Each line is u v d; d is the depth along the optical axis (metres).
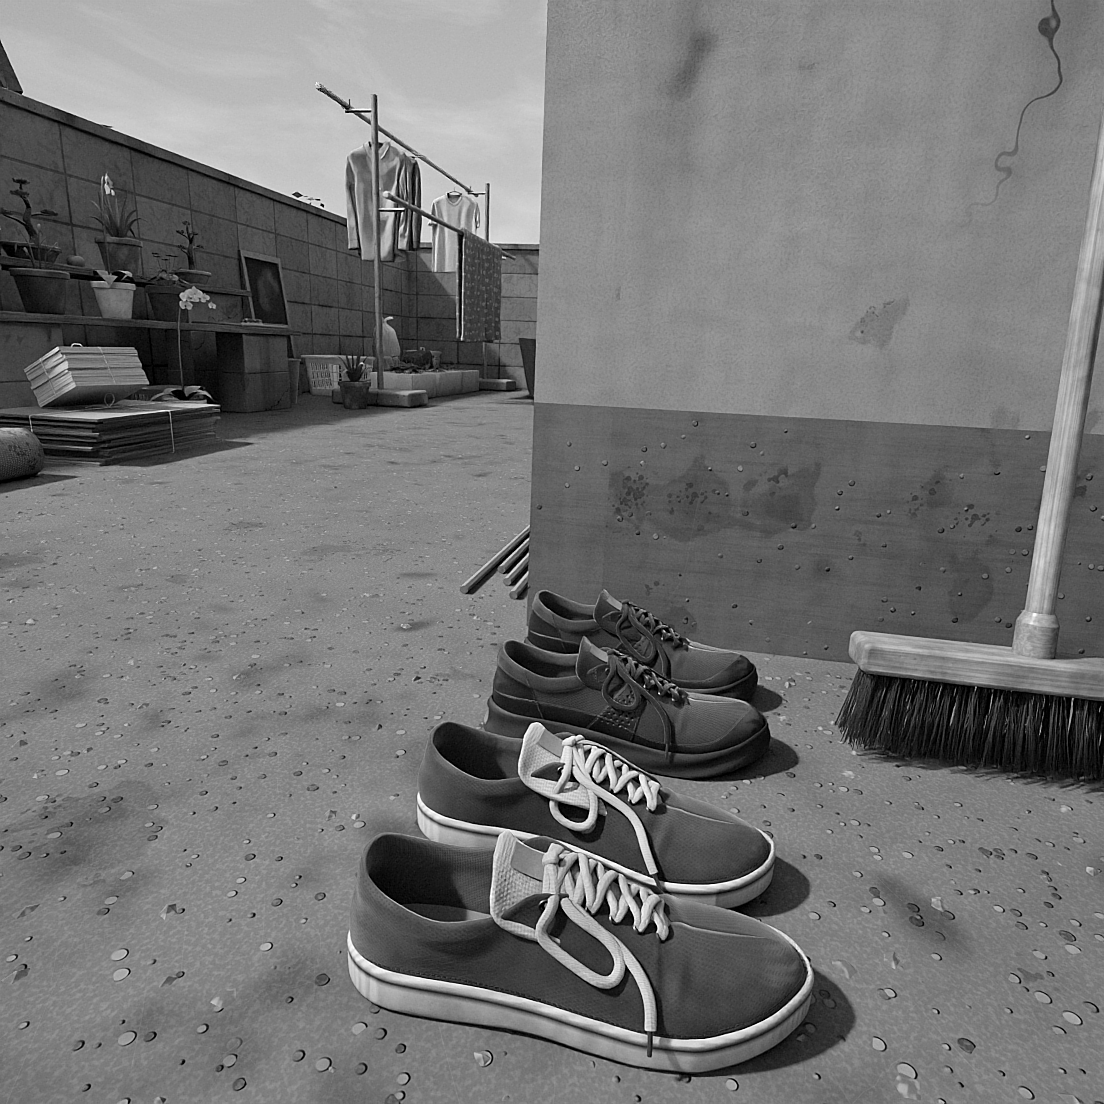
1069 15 0.707
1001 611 0.863
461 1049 0.392
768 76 0.771
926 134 0.756
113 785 0.606
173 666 0.828
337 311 5.490
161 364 3.777
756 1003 0.386
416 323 6.782
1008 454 0.818
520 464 2.373
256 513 1.561
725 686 0.764
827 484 0.866
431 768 0.535
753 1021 0.384
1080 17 0.706
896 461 0.844
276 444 2.584
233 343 3.516
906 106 0.753
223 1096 0.362
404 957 0.400
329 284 5.339
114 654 0.852
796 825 0.593
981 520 0.842
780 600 0.913
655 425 0.889
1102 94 0.718
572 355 0.887
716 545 0.912
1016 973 0.457
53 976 0.425
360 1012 0.411
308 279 5.059
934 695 0.706
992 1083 0.386
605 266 0.853
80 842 0.537
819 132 0.775
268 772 0.634
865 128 0.765
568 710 0.671
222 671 0.820
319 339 5.276
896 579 0.878
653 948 0.391
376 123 4.002
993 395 0.806
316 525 1.482
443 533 1.463
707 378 0.862
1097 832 0.600
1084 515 0.818
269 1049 0.387
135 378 2.306
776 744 0.716
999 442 0.817
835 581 0.893
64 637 0.893
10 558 1.187
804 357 0.835
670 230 0.829
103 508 1.547
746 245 0.817
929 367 0.811
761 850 0.503
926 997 0.436
